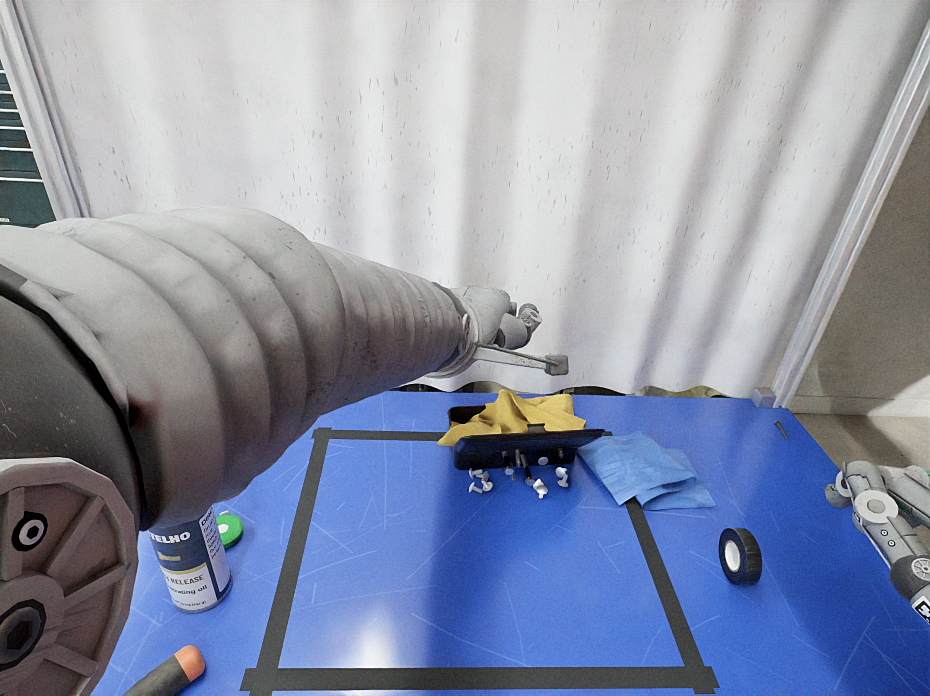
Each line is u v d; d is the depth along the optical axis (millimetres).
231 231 176
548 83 767
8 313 94
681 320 987
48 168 753
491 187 848
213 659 593
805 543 770
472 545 736
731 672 613
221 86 758
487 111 782
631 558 733
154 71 726
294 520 753
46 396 86
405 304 304
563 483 831
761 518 804
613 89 766
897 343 2091
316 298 182
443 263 895
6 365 82
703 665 617
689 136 802
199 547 591
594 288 940
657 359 1039
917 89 743
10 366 82
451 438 808
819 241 905
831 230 910
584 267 910
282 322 162
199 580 611
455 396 1008
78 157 786
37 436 80
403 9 712
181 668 554
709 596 691
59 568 81
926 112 1653
